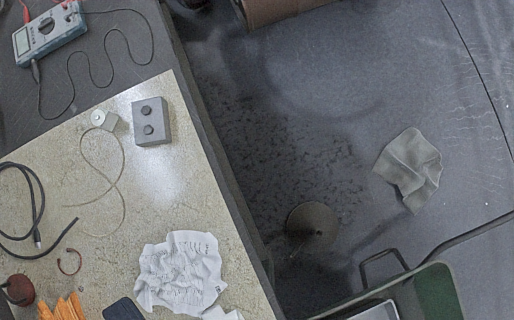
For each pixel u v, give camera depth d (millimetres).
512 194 1492
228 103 1537
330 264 1487
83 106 730
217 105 1537
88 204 714
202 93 1542
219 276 695
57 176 719
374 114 1526
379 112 1526
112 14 744
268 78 1542
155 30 739
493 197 1493
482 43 1543
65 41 729
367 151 1516
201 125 724
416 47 1544
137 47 737
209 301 677
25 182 719
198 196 713
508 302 1456
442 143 1514
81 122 726
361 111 1528
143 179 716
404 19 1554
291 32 1555
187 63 1388
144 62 735
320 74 1540
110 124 695
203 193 713
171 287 698
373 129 1522
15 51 703
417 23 1552
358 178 1509
